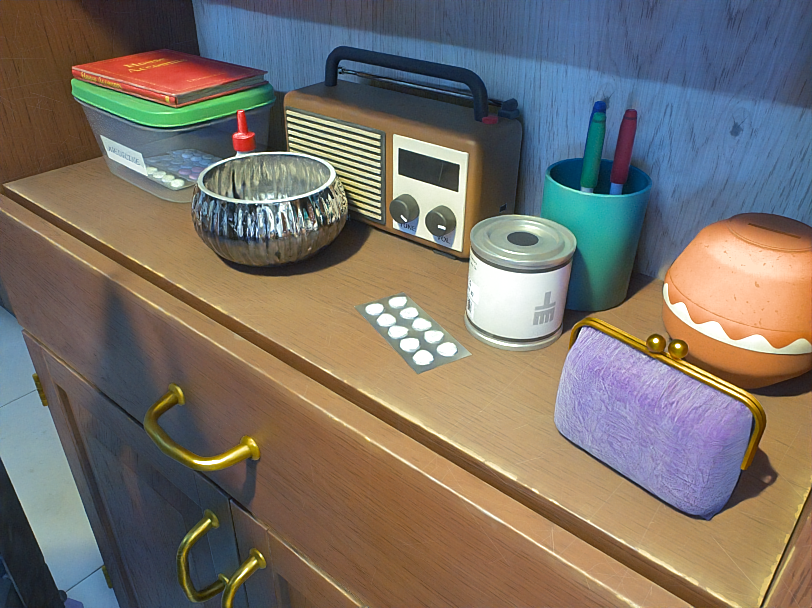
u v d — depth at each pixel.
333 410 0.421
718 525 0.343
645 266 0.560
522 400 0.424
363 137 0.575
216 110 0.634
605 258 0.486
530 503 0.368
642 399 0.336
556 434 0.399
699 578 0.317
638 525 0.343
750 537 0.337
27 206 0.691
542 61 0.546
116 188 0.706
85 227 0.628
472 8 0.568
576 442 0.382
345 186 0.612
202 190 0.527
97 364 0.669
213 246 0.535
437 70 0.550
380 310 0.507
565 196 0.473
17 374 1.731
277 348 0.478
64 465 1.465
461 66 0.598
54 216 0.653
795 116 0.445
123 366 0.623
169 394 0.553
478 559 0.376
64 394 0.814
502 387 0.435
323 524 0.485
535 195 0.602
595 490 0.362
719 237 0.411
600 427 0.364
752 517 0.348
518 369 0.451
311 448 0.450
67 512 1.357
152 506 0.748
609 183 0.525
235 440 0.526
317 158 0.588
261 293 0.531
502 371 0.449
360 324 0.495
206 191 0.524
